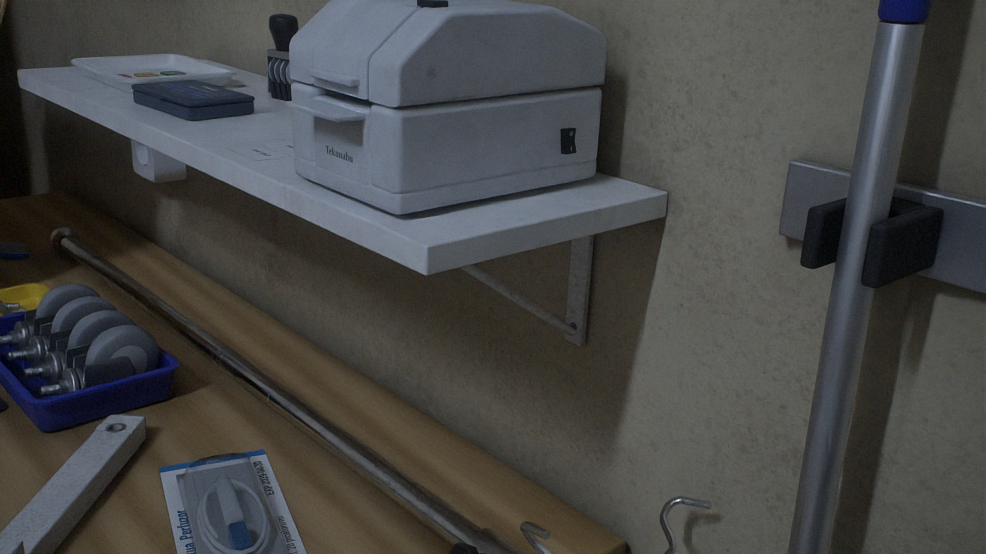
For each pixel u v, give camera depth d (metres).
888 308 0.617
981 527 0.599
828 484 0.602
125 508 0.845
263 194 0.733
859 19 0.596
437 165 0.635
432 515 0.808
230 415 1.003
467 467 0.925
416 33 0.607
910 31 0.512
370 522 0.836
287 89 1.003
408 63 0.597
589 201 0.696
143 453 0.929
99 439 0.904
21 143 1.946
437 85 0.617
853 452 0.655
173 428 0.975
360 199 0.654
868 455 0.647
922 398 0.611
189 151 0.817
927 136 0.578
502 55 0.645
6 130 2.006
